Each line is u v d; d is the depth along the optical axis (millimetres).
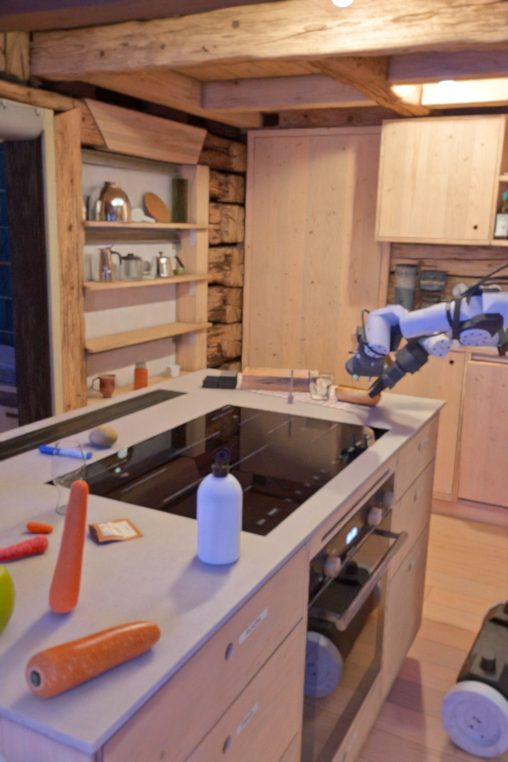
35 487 1460
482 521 3625
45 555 1168
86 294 3460
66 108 3005
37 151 2939
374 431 1936
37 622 975
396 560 2008
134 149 3426
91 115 3141
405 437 1891
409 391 3620
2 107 2657
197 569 1135
